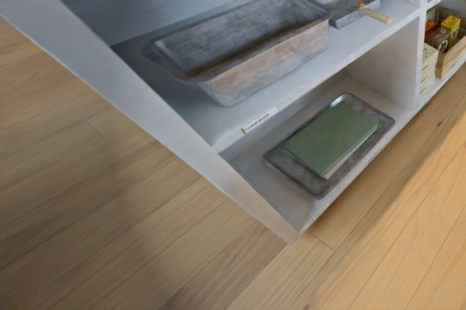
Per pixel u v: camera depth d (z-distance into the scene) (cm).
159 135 40.2
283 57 57.5
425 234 105.1
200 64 56.6
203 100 54.2
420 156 127.2
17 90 123.0
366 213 107.4
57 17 27.3
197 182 107.0
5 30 145.0
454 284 95.6
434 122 141.4
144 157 110.7
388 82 124.2
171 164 110.2
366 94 132.1
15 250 86.6
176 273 87.9
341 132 109.2
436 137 135.4
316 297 88.4
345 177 103.5
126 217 96.2
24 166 102.9
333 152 103.0
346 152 104.7
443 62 136.9
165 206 100.1
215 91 48.9
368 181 116.1
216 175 51.9
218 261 91.3
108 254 88.9
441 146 132.3
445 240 104.6
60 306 79.6
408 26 95.3
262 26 64.3
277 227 77.5
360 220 105.4
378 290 91.7
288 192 97.2
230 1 76.7
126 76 33.9
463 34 167.4
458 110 148.9
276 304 86.0
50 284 82.4
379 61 117.6
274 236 98.2
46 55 137.7
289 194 96.8
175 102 53.1
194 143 45.3
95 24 57.1
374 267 95.8
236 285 87.8
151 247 91.5
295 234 88.0
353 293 90.3
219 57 59.1
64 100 122.7
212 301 84.5
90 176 103.5
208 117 51.9
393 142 130.3
